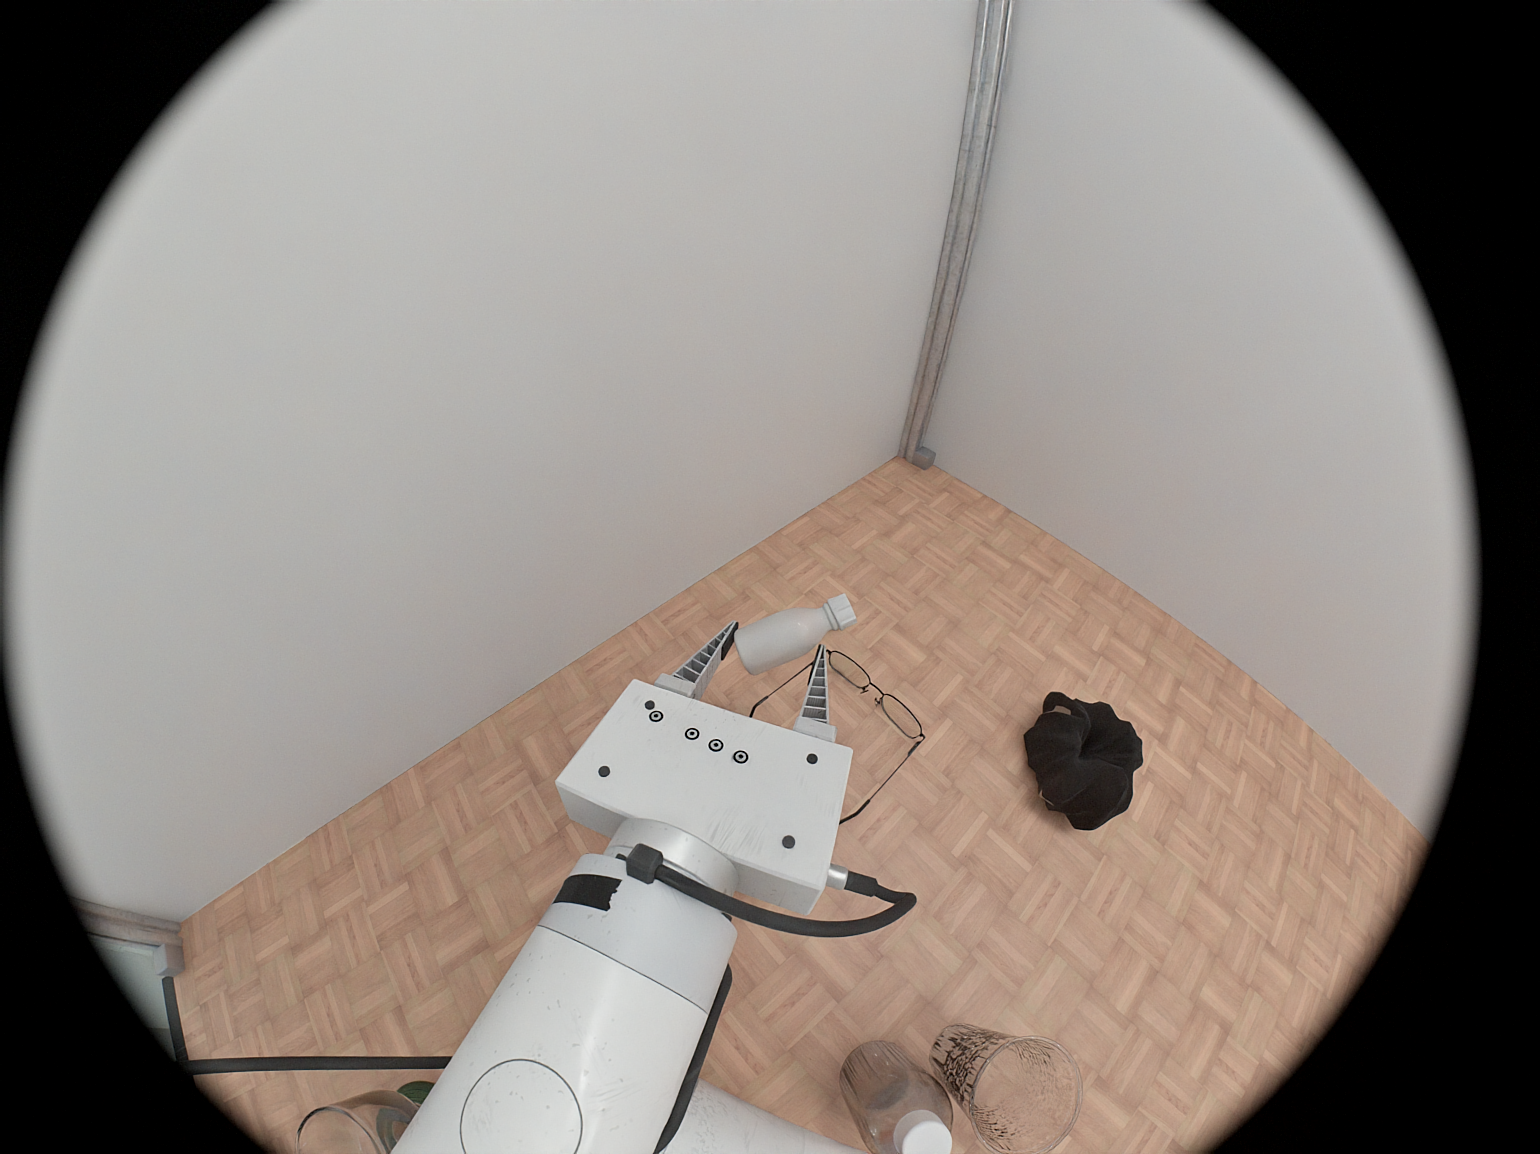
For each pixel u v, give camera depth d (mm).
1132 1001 251
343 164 147
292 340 180
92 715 165
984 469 656
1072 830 358
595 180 233
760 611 549
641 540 468
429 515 298
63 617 136
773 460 535
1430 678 227
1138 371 409
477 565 351
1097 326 420
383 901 333
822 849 183
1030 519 633
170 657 202
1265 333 281
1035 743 389
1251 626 414
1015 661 484
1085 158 324
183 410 154
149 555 170
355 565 277
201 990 236
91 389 112
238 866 312
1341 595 307
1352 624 302
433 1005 279
